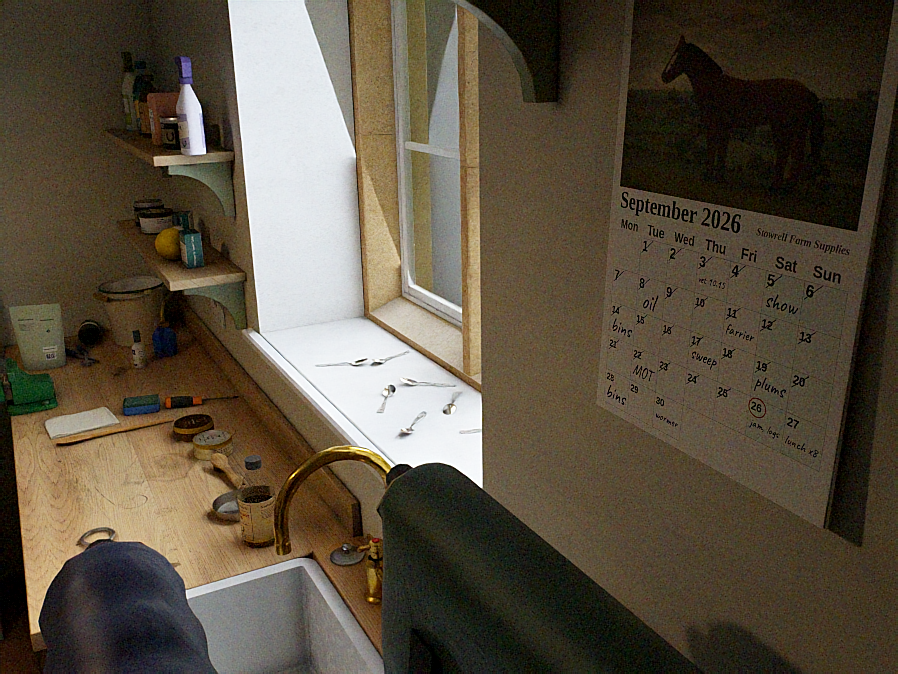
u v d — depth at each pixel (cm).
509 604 60.5
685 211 75.5
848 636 68.8
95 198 301.4
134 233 283.7
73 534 180.0
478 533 67.5
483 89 105.0
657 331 80.8
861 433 64.5
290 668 172.4
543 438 106.1
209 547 174.2
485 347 115.7
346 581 160.2
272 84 211.5
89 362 278.5
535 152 97.2
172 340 285.7
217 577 164.0
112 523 183.9
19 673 271.8
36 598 158.8
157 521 184.4
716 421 75.4
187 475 204.4
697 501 82.4
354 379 193.5
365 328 229.4
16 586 317.0
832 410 64.3
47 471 207.9
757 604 77.4
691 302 76.3
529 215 100.5
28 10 276.7
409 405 178.5
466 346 187.6
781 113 65.2
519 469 112.9
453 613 66.2
